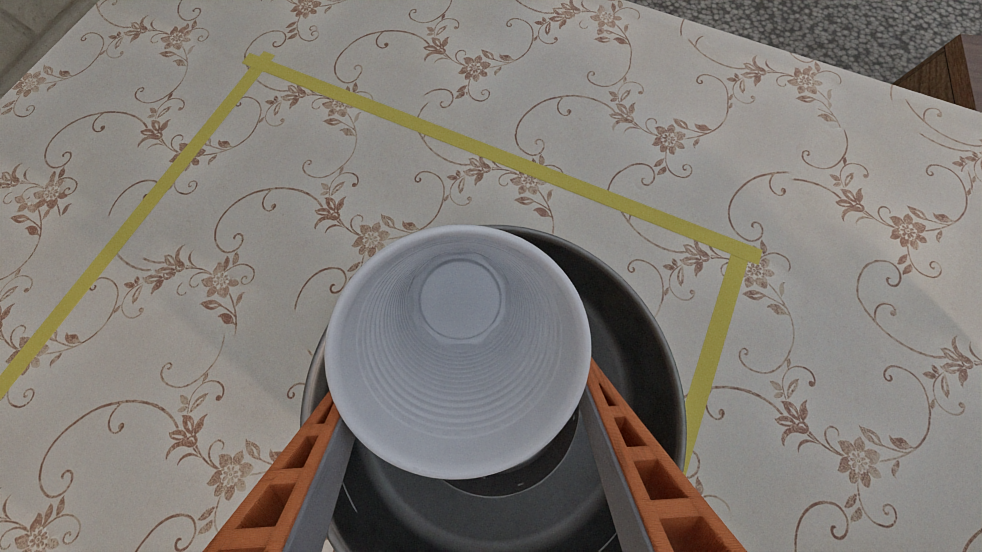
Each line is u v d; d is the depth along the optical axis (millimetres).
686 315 325
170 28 433
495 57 411
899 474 287
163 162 381
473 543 278
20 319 337
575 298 91
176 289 342
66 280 347
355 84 404
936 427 296
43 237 360
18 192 375
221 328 331
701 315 325
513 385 123
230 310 335
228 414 310
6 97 409
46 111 403
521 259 101
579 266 271
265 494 75
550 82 400
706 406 304
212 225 360
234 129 391
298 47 421
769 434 297
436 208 360
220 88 407
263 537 66
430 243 93
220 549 65
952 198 352
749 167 365
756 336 319
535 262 91
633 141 377
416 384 123
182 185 373
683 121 382
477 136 382
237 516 70
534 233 257
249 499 73
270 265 347
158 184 374
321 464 80
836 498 283
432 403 120
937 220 346
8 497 295
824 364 311
